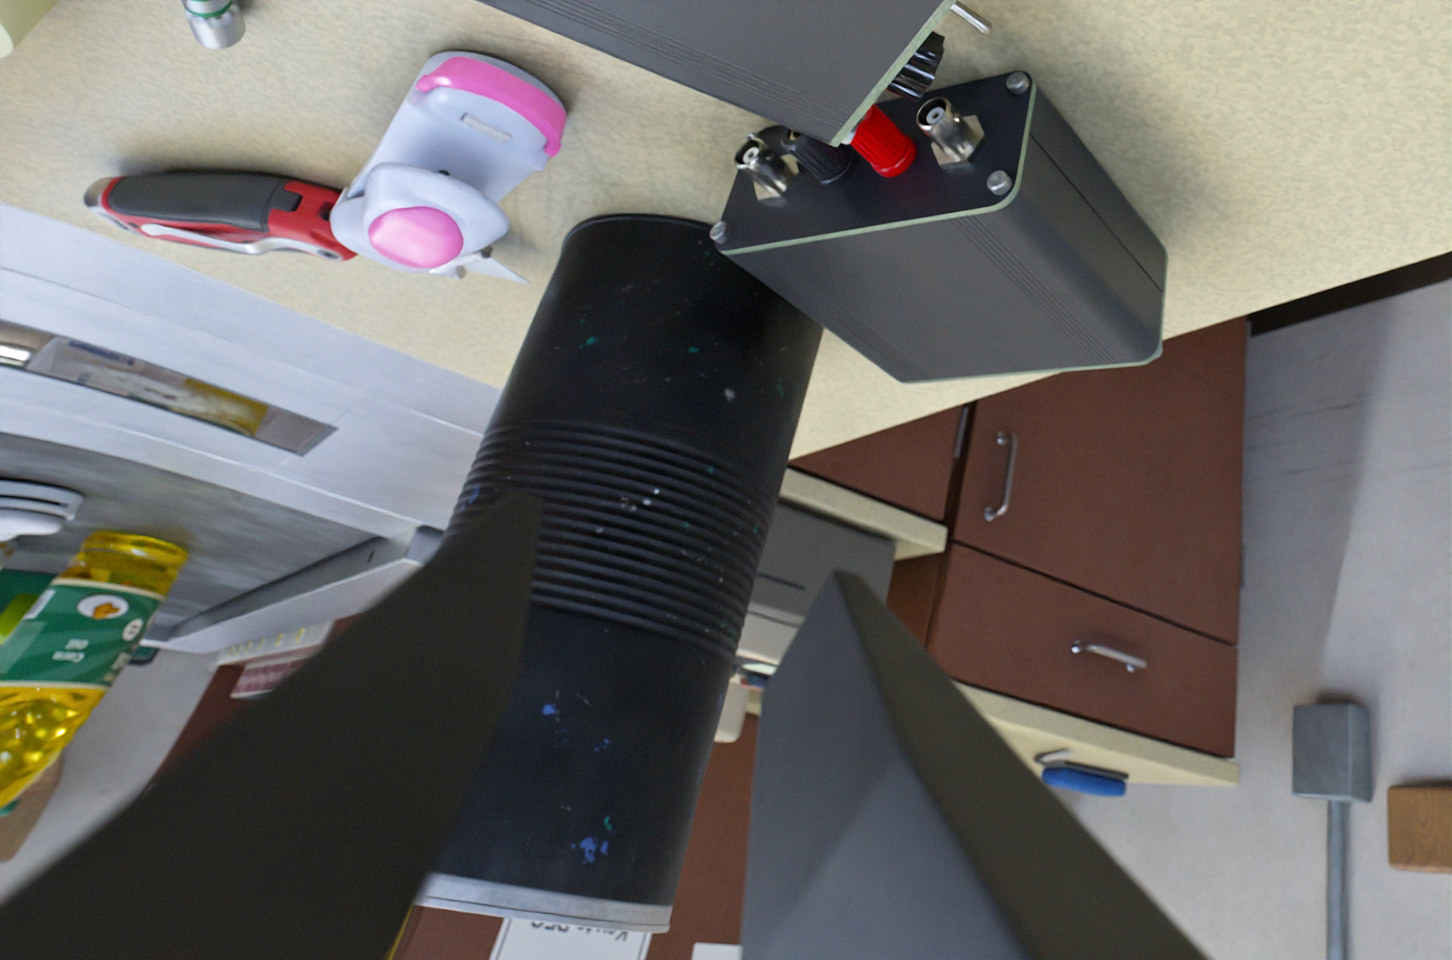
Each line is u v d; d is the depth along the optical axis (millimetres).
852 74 228
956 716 51
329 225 391
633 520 330
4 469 916
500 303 469
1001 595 1406
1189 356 1811
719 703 343
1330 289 1999
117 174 420
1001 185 263
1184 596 1614
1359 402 1843
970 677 1336
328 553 1051
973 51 285
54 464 884
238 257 470
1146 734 1483
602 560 322
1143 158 314
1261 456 1946
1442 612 1569
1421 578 1617
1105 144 311
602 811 295
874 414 518
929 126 270
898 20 212
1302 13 256
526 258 428
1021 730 1367
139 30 333
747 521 359
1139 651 1522
